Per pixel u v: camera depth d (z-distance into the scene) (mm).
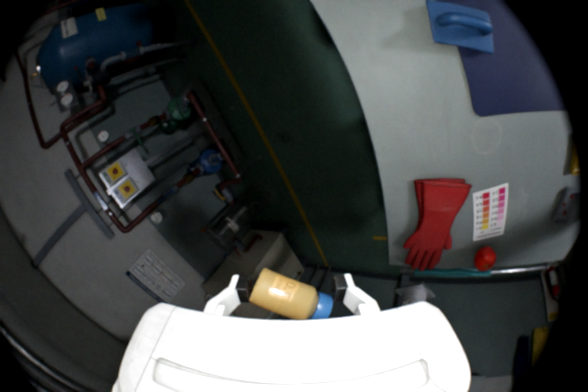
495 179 160
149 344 63
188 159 1934
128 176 965
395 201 334
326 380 52
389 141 268
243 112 1441
